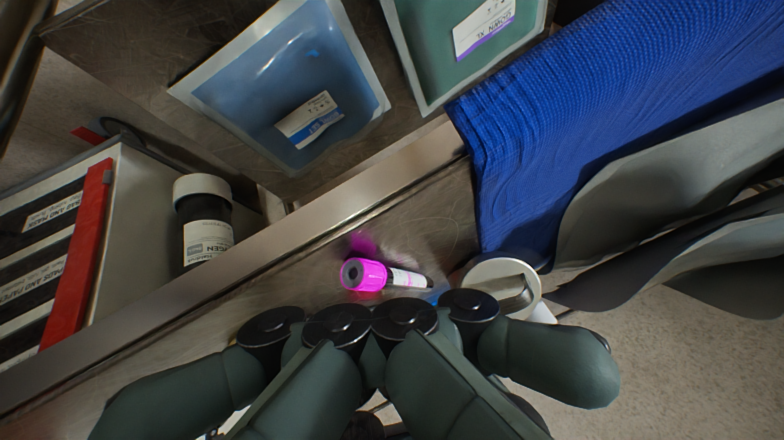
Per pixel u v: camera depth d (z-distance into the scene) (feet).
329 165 2.114
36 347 1.487
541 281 1.686
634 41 0.315
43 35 1.097
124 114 2.462
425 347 0.173
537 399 1.475
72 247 1.692
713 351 1.379
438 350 0.171
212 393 0.180
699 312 1.443
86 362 0.390
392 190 0.353
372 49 1.548
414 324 0.199
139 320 0.394
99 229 1.718
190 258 1.824
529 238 0.818
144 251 1.857
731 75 0.443
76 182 2.092
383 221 0.373
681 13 0.312
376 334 0.194
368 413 0.263
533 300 0.656
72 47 1.137
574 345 0.178
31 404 0.395
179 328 0.380
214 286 0.379
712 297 0.839
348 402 0.169
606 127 0.409
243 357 0.195
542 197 0.556
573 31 0.321
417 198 0.360
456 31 1.452
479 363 0.211
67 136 2.461
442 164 0.348
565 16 2.654
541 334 0.188
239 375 0.189
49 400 0.393
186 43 1.228
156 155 2.365
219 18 1.205
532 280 0.640
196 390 0.177
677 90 0.407
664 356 1.411
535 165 0.412
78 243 1.693
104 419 0.164
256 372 0.195
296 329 0.208
